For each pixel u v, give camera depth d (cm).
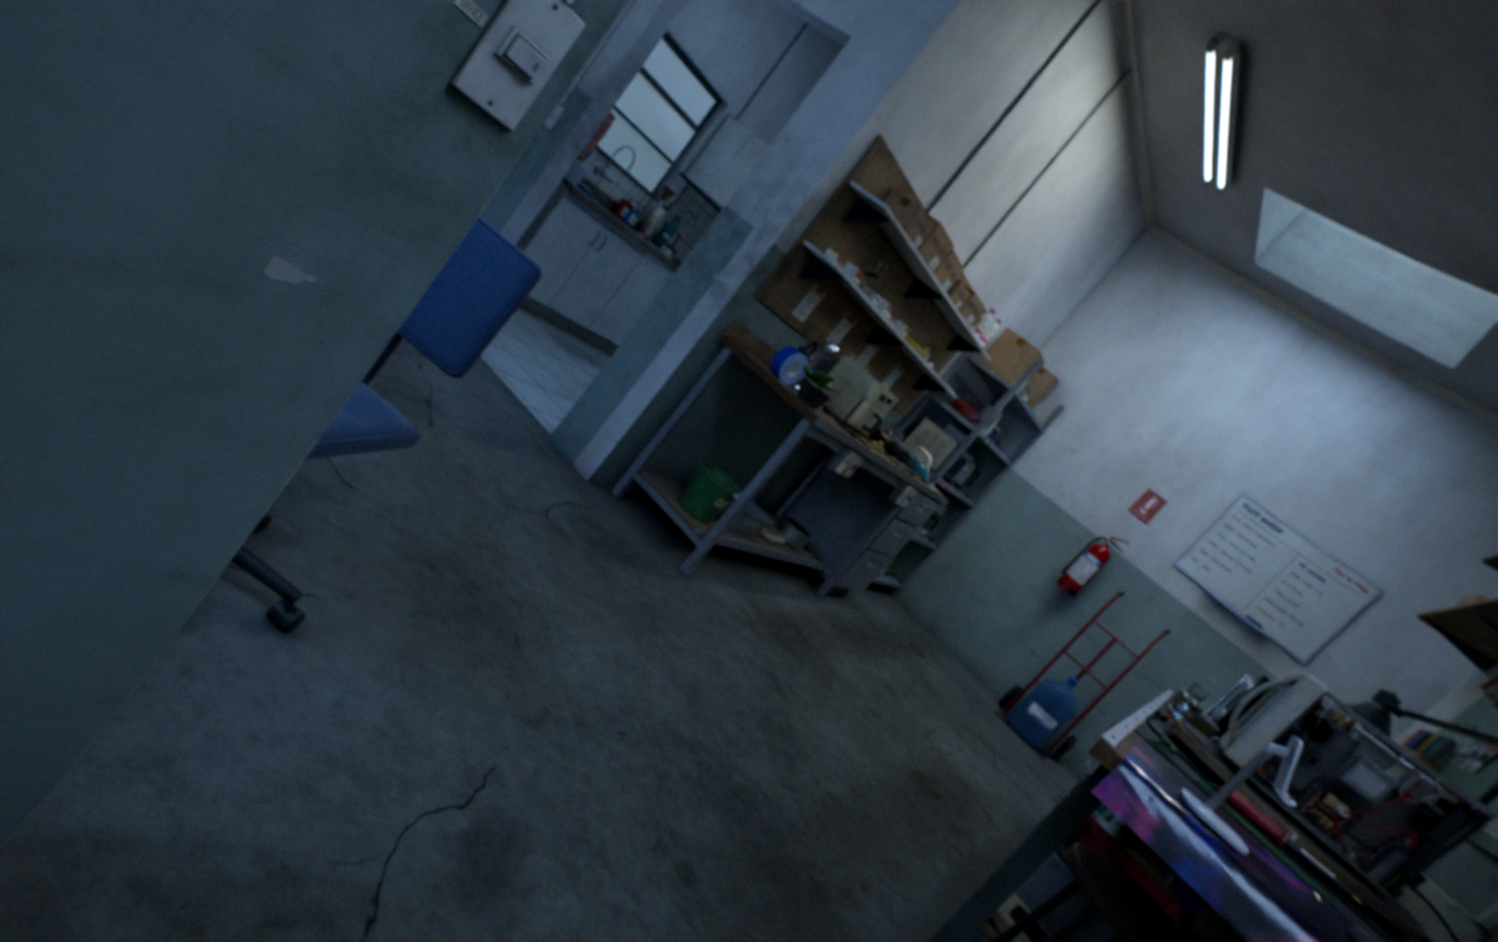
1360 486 549.0
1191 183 531.7
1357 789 183.9
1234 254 575.1
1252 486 574.2
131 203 69.3
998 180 451.4
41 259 68.3
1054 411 632.9
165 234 72.1
